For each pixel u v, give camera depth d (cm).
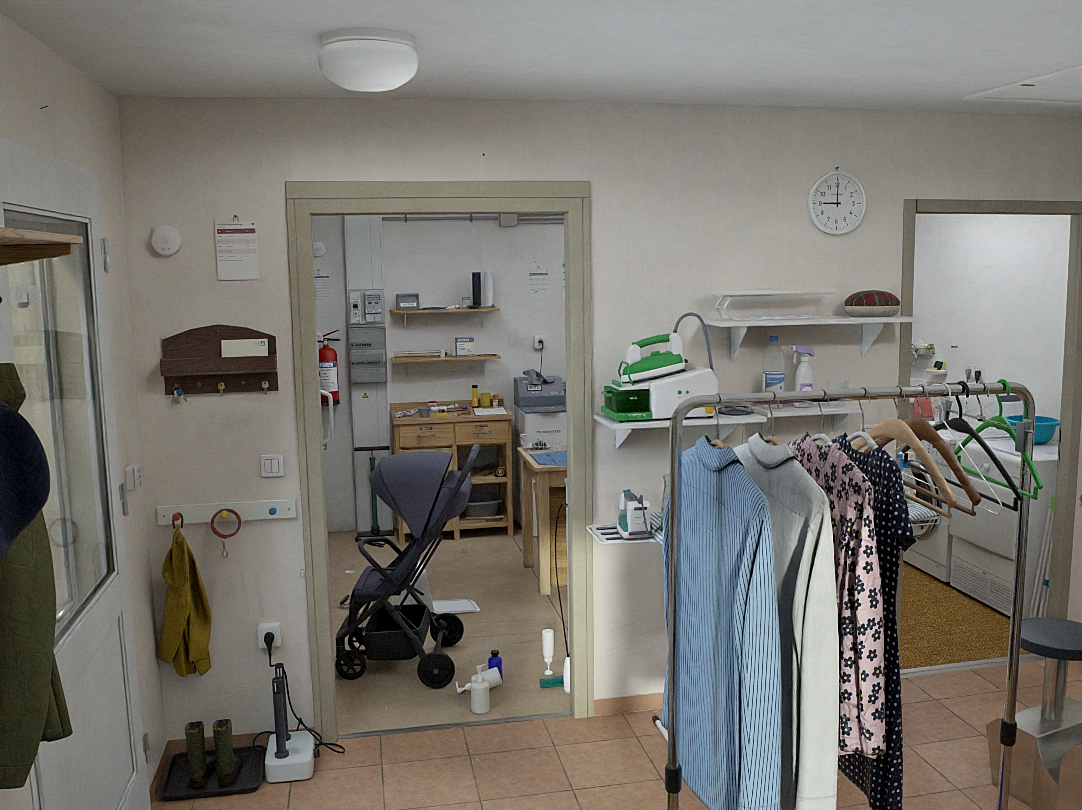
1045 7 228.8
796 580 178.2
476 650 468.7
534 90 339.3
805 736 178.9
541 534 540.8
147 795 322.6
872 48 275.7
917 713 393.3
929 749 363.5
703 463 197.8
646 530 344.5
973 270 614.1
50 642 192.7
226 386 351.0
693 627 207.9
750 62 295.1
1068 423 425.7
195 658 355.4
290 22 237.6
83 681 262.5
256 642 367.0
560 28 249.8
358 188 350.7
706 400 191.7
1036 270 555.4
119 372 321.7
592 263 372.9
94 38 246.8
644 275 377.6
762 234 384.8
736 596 175.3
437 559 616.2
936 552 553.3
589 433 380.4
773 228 385.4
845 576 184.7
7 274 214.7
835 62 295.4
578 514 384.4
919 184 395.3
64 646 243.6
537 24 245.2
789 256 388.3
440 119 354.5
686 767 213.4
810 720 178.1
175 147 337.8
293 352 354.1
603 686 397.6
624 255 374.9
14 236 156.5
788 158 382.7
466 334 684.0
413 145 353.8
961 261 626.1
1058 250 536.4
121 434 320.9
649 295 379.1
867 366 401.6
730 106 375.2
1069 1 223.1
